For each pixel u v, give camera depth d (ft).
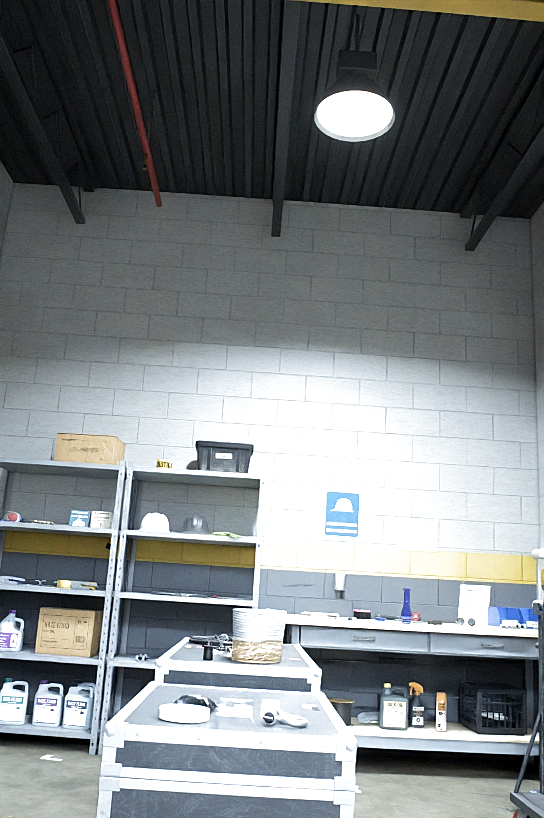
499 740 14.243
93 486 17.142
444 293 18.581
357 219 19.005
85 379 17.757
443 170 17.478
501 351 18.253
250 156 17.210
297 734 5.461
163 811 5.188
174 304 18.289
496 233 19.035
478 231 17.519
